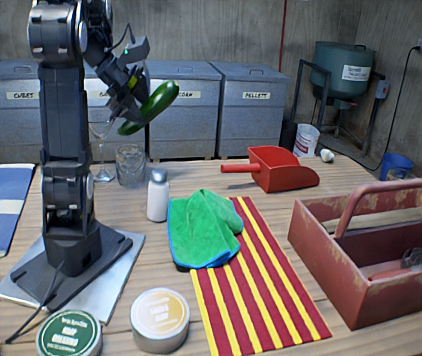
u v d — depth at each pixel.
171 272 0.641
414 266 0.650
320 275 0.631
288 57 3.569
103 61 0.737
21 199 0.791
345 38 3.630
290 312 0.571
